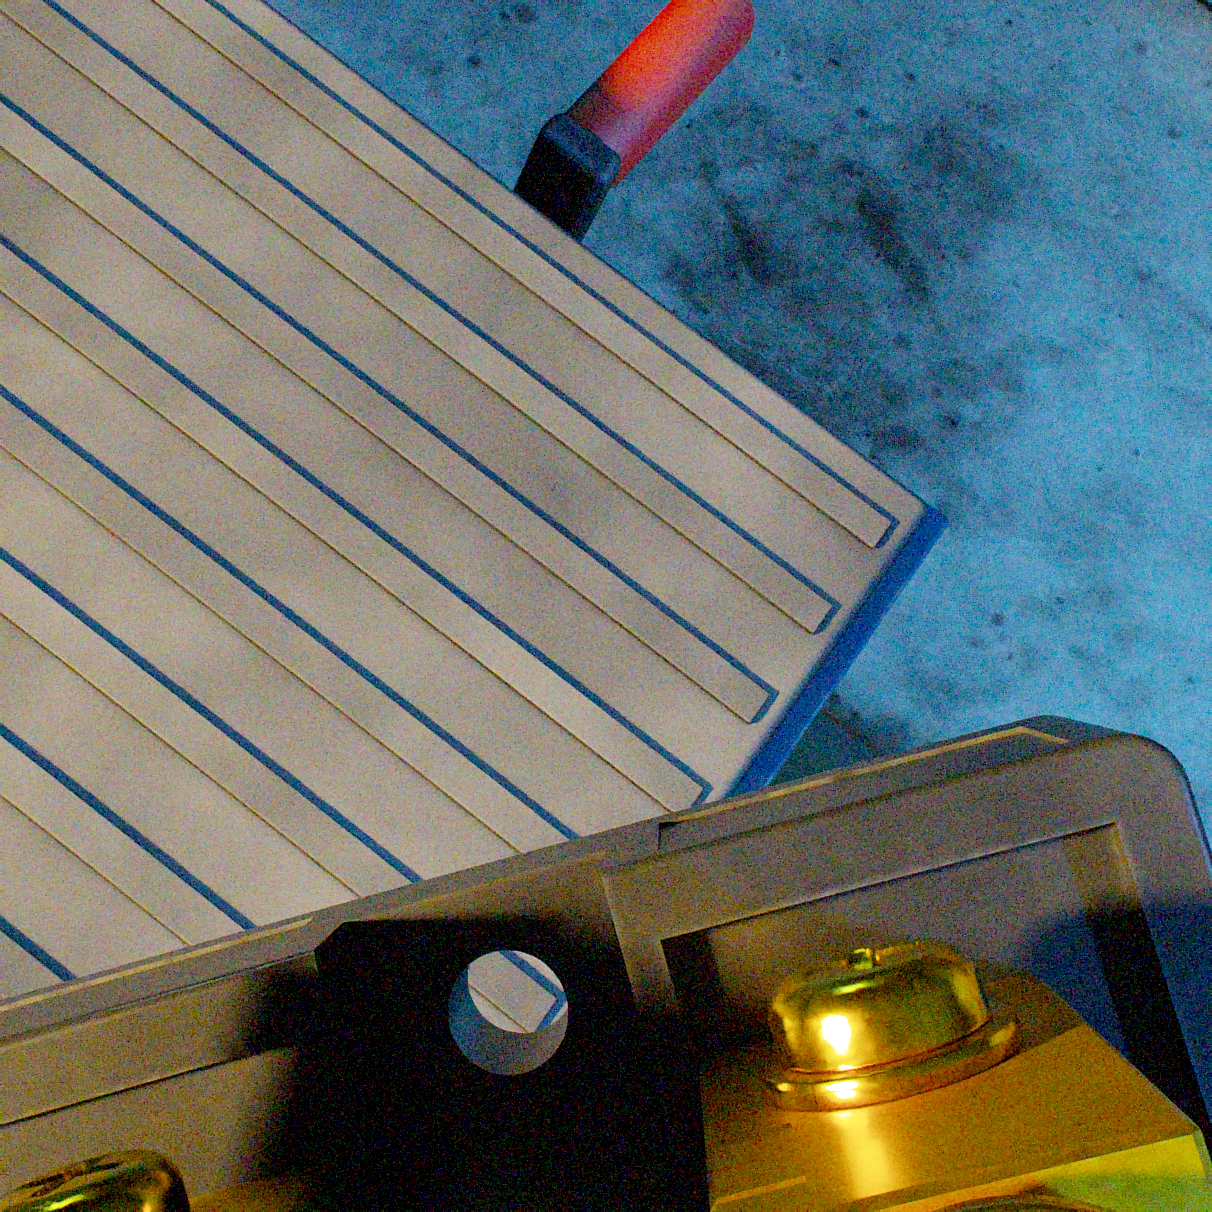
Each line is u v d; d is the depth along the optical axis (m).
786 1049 0.091
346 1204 0.105
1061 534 1.278
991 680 1.219
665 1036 0.104
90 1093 0.106
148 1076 0.106
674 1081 0.104
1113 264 1.387
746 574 0.398
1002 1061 0.089
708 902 0.105
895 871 0.104
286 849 0.352
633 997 0.114
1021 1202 0.071
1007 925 0.105
